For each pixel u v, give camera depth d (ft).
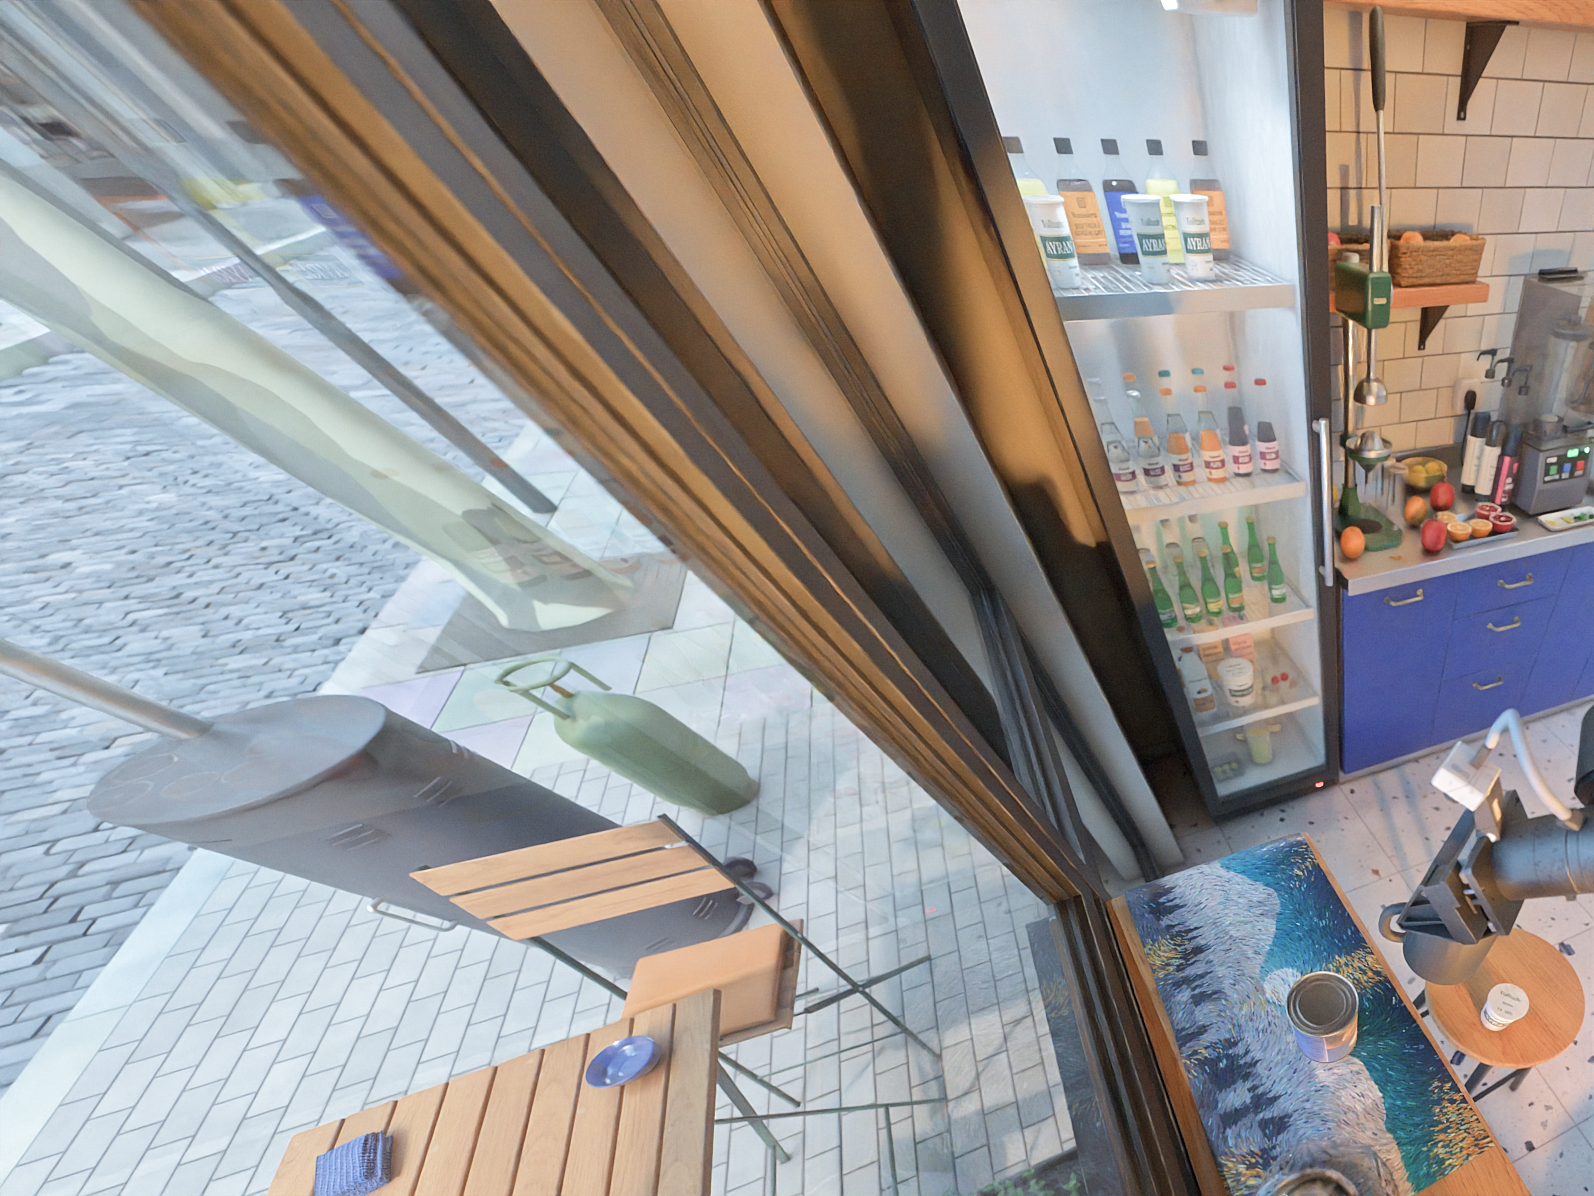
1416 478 5.614
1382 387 4.247
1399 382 5.277
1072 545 5.187
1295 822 7.083
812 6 2.793
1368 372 4.193
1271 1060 1.887
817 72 2.929
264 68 0.494
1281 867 2.333
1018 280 2.703
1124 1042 1.673
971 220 3.343
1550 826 1.046
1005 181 2.463
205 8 0.469
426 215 0.580
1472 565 5.194
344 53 0.533
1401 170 4.152
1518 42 3.901
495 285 0.629
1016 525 3.282
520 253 0.646
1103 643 6.064
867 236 2.282
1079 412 3.187
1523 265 4.966
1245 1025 1.951
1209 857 6.724
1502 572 5.564
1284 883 2.301
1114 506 3.631
